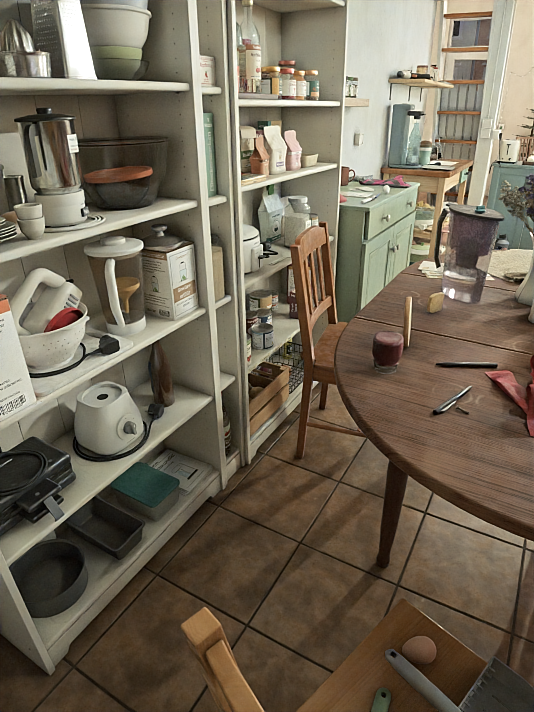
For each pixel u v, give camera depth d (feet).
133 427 4.207
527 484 2.369
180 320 4.366
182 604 4.403
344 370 3.425
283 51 6.214
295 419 7.055
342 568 4.749
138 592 4.513
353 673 2.474
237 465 6.048
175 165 4.112
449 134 14.543
